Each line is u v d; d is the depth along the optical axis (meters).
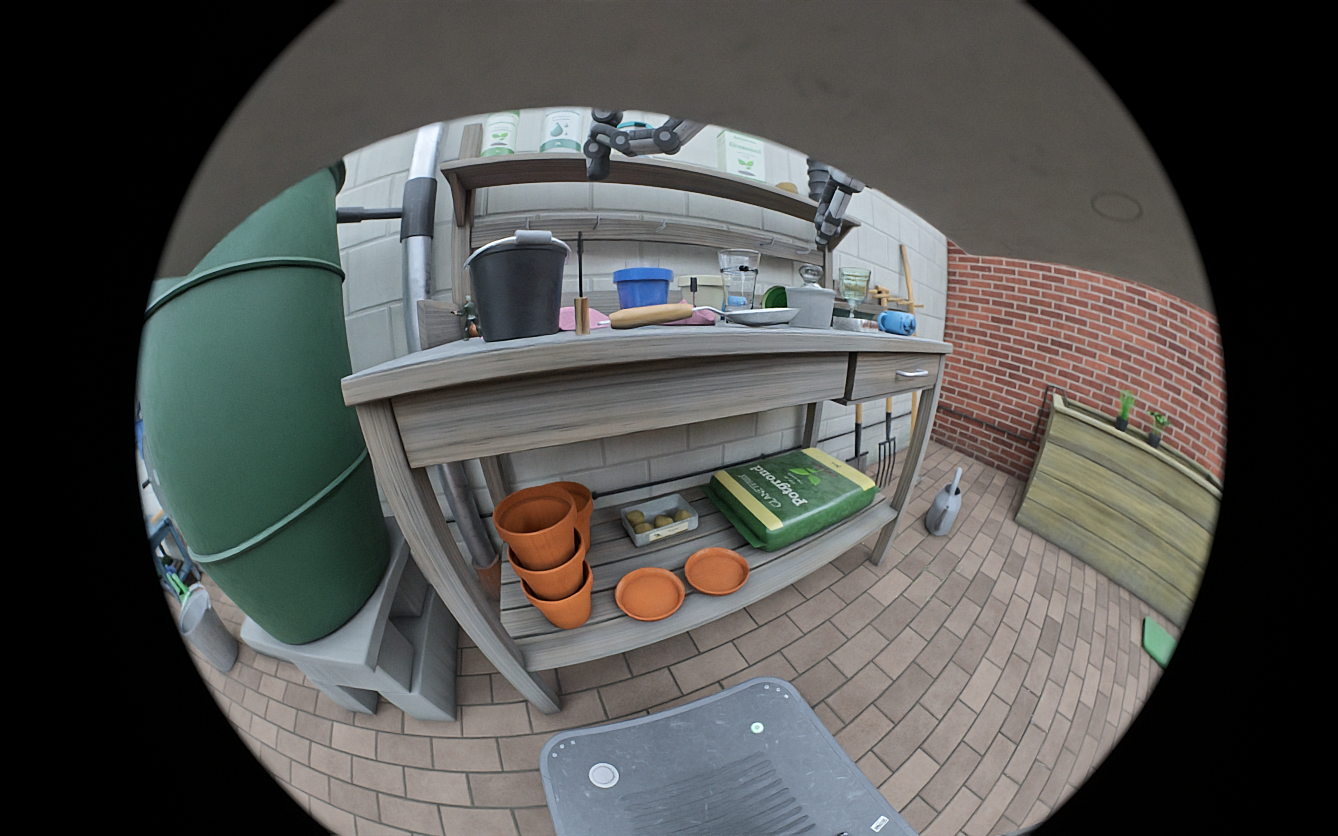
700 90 0.054
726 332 0.353
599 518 0.927
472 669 0.565
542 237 0.318
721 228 0.892
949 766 0.197
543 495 0.552
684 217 0.834
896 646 0.625
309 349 0.241
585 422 0.340
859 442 1.267
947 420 1.895
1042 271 0.914
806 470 0.989
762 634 0.768
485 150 0.416
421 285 0.520
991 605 0.616
